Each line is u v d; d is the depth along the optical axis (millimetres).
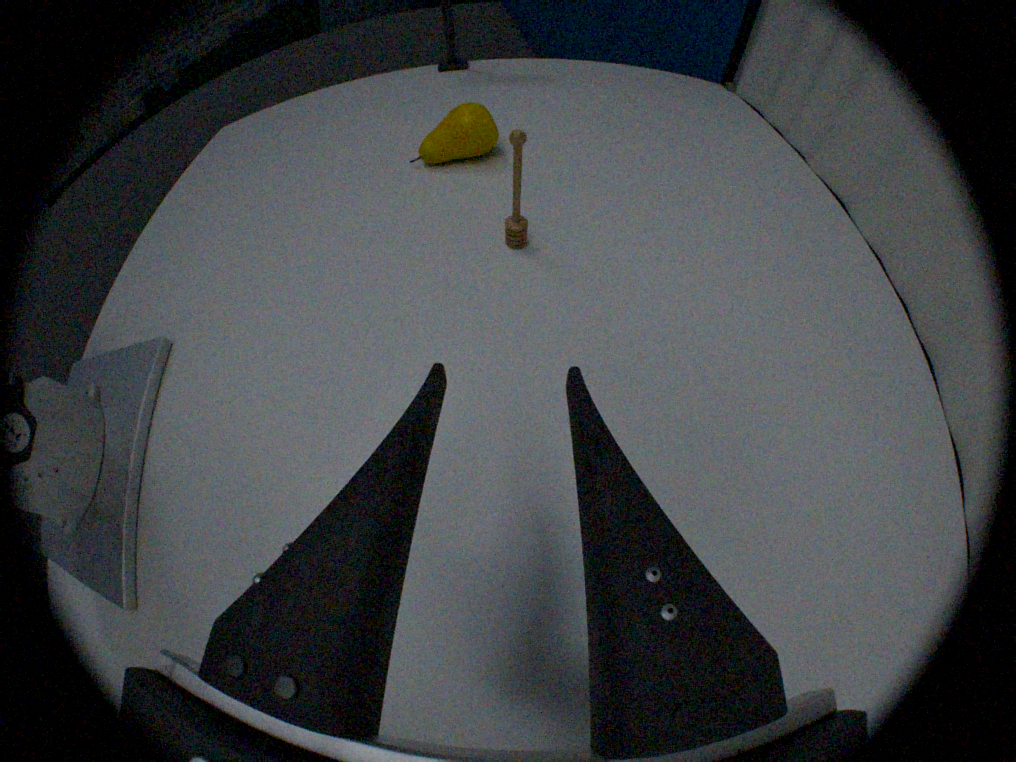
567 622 180
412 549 199
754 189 337
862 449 208
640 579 51
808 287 275
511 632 178
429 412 89
